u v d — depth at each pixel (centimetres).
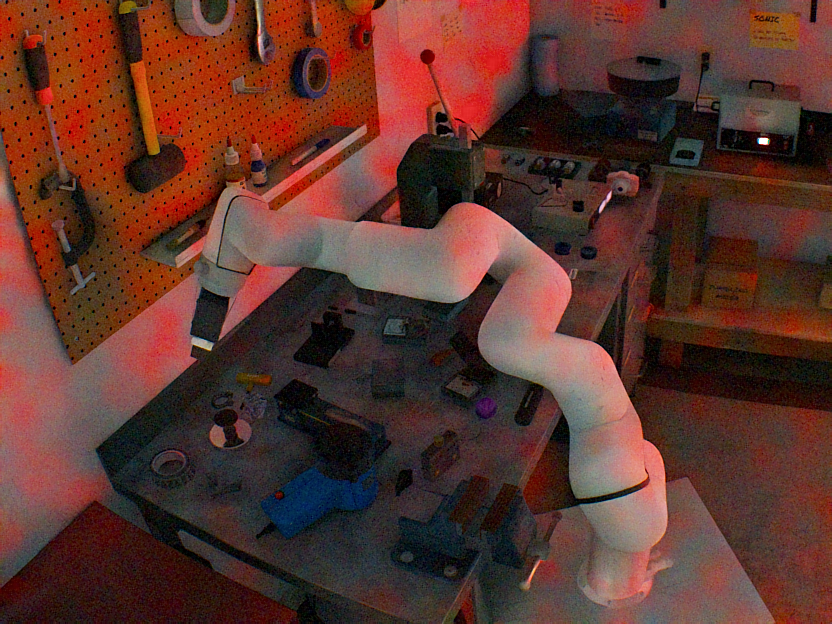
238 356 151.8
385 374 144.0
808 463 222.3
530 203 219.8
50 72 100.5
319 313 169.6
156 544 98.7
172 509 110.2
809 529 194.9
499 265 96.4
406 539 105.1
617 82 253.7
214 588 91.9
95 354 115.0
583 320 164.8
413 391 143.7
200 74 134.2
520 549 97.3
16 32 93.3
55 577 88.2
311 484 109.5
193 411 135.4
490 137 268.5
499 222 94.3
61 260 105.2
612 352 206.8
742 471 223.7
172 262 119.7
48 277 102.6
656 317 270.7
